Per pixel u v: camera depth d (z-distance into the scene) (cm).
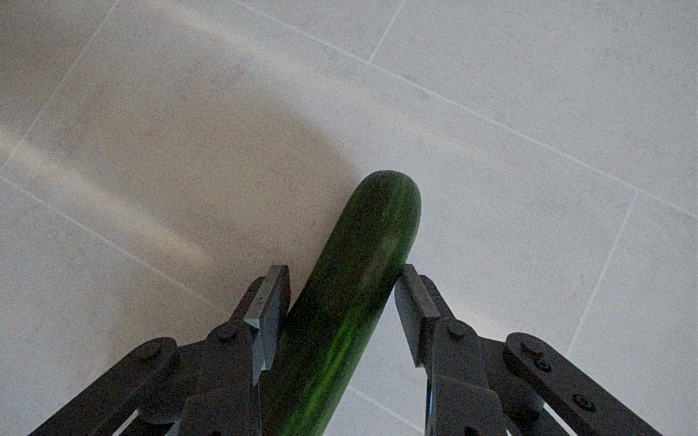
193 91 14.5
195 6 15.1
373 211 9.7
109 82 14.8
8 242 13.8
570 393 5.4
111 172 14.1
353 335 9.1
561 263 12.6
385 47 14.4
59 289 13.4
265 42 14.7
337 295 9.4
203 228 13.5
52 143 14.4
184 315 13.0
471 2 14.5
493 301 12.5
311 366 8.9
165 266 13.3
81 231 13.7
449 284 12.7
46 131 14.5
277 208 13.5
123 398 5.3
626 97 13.5
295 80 14.3
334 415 12.2
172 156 14.1
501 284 12.6
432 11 14.5
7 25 15.5
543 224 12.9
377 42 14.4
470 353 6.4
